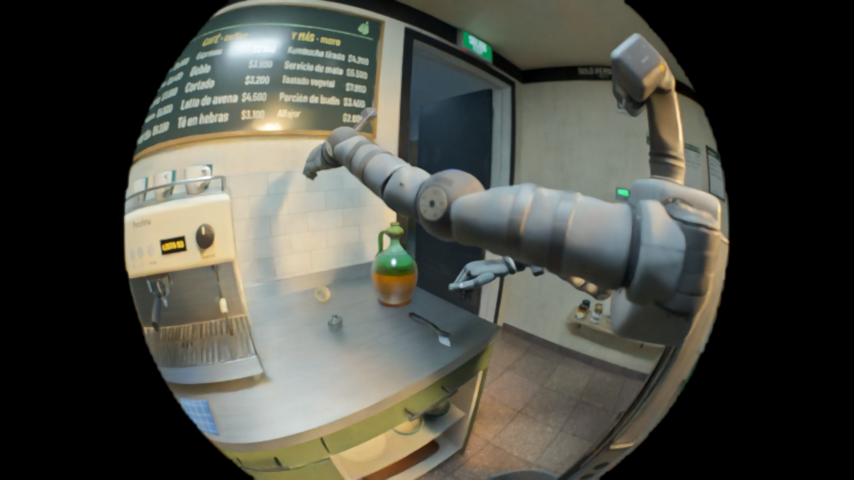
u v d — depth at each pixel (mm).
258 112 694
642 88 203
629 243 157
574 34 981
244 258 763
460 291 615
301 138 841
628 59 196
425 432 788
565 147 1634
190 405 222
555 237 195
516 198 223
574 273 198
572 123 1555
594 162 1490
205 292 457
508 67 1601
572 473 346
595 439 853
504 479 637
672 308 126
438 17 1091
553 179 1749
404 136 1137
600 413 1061
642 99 237
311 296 892
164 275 297
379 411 462
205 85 510
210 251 349
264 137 744
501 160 1843
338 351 608
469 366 713
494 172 1904
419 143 2536
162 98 352
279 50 667
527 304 2026
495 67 1516
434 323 779
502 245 236
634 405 296
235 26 483
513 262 594
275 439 293
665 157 234
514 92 1693
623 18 551
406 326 756
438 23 1111
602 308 1400
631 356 1317
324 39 769
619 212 171
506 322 2199
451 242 2312
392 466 802
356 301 890
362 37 872
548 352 1838
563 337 1784
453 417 869
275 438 293
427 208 276
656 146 248
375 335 699
